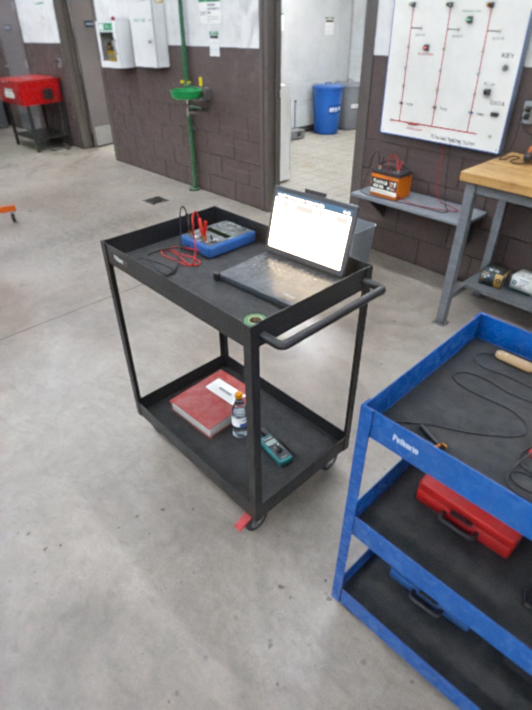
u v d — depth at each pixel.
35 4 6.040
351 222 1.378
